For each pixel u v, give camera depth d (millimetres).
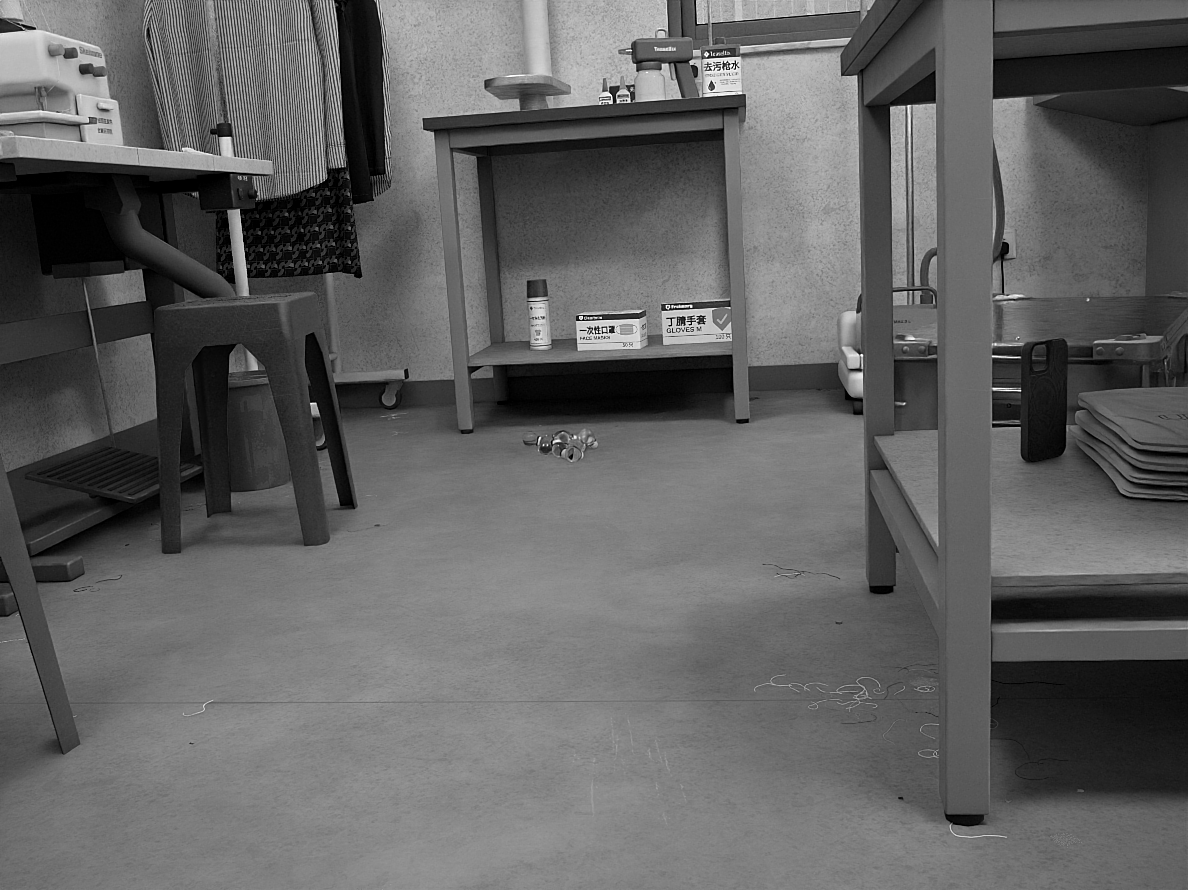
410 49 3639
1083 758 1189
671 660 1521
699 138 3518
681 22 3614
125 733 1397
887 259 1630
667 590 1805
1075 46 1474
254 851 1109
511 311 3761
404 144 3700
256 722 1406
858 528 2081
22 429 2750
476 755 1283
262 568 2062
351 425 3534
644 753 1263
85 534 2386
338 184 3336
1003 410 1792
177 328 2144
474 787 1210
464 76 3635
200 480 2857
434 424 3459
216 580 2006
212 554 2174
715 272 3654
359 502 2520
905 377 1862
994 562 1069
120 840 1144
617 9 3538
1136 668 1402
